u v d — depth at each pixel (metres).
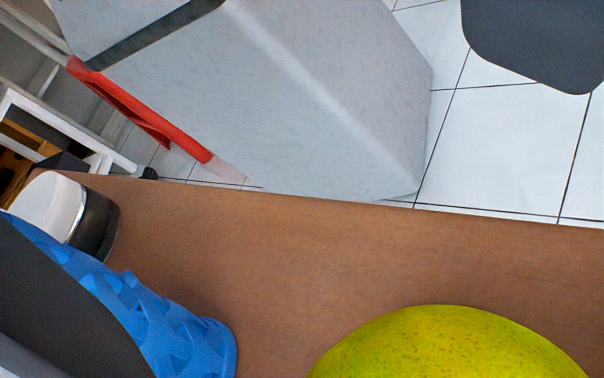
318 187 1.186
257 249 0.235
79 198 0.306
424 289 0.174
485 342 0.095
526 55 0.073
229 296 0.231
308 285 0.206
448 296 0.168
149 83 0.952
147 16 0.803
